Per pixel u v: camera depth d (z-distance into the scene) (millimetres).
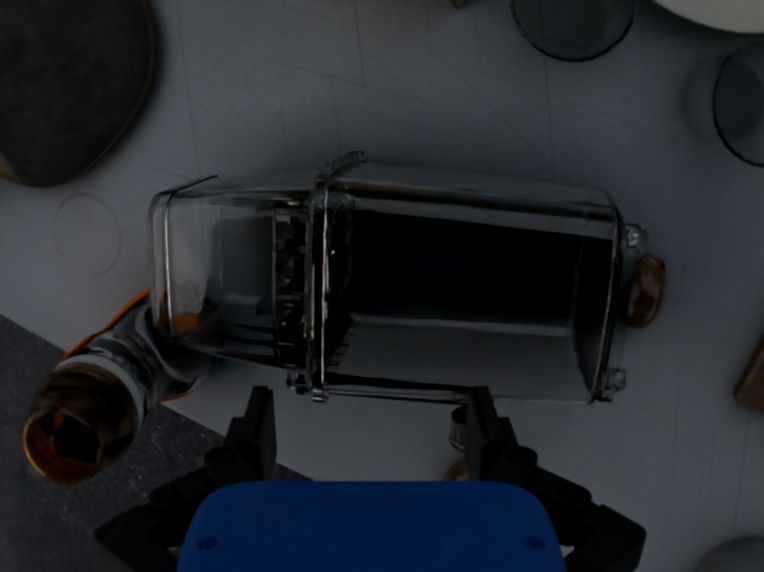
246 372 471
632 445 433
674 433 425
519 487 192
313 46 401
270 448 250
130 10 406
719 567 421
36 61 424
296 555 160
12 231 478
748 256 386
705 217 385
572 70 377
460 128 399
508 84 386
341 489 190
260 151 425
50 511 1546
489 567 157
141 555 181
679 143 376
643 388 421
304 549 162
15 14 418
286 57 405
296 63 405
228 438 236
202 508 182
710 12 337
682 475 432
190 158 435
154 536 194
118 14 408
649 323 389
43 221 470
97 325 485
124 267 467
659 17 358
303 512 177
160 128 433
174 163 438
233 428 242
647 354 415
